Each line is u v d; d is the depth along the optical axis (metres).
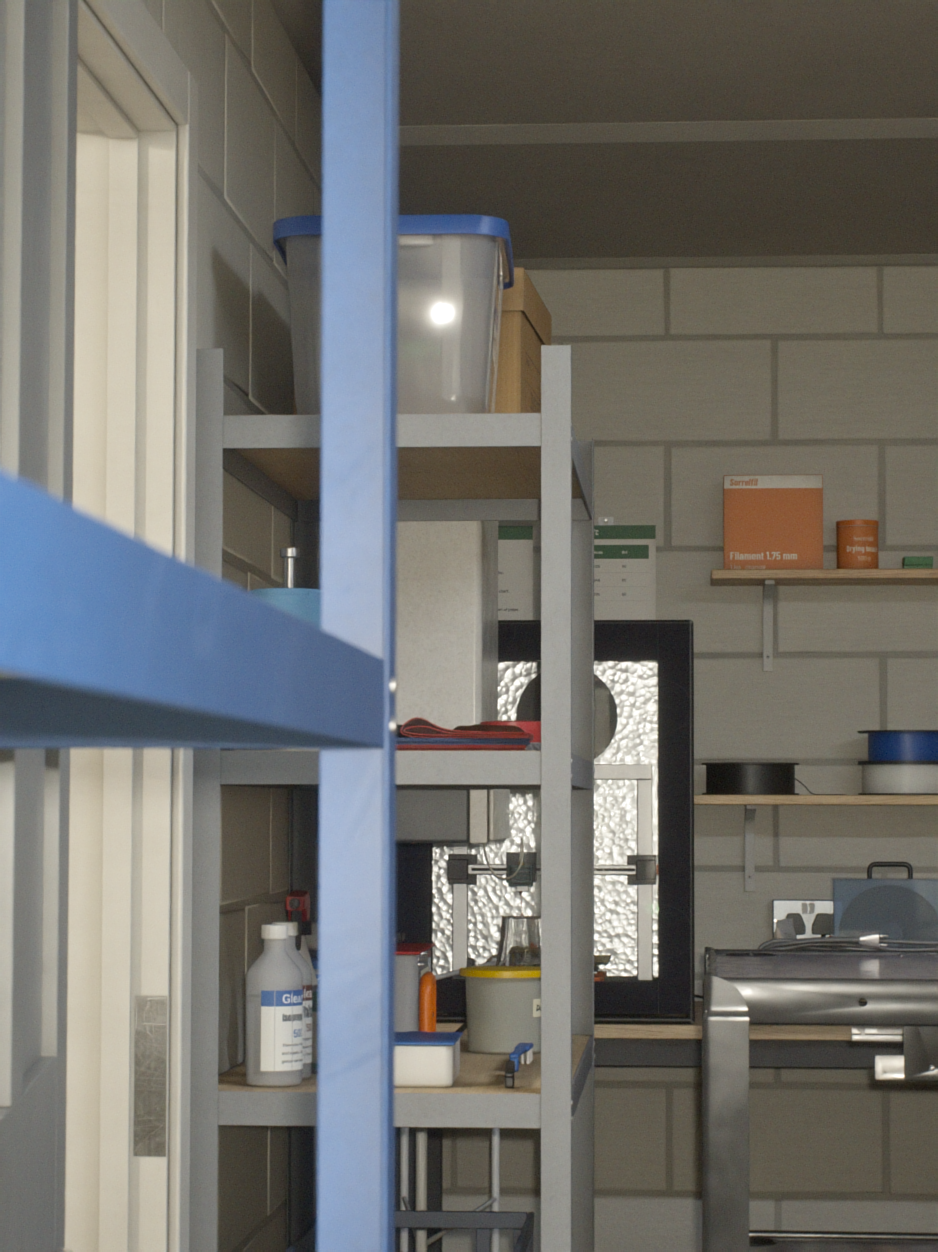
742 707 6.121
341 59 1.351
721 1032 3.329
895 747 5.910
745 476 6.056
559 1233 3.380
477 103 4.749
